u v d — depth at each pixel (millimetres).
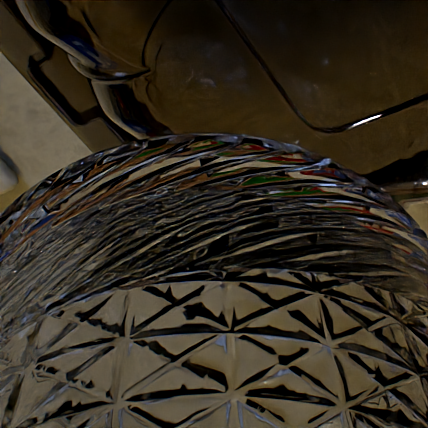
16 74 238
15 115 246
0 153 254
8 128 248
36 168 257
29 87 240
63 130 249
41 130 249
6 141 251
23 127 248
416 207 265
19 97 242
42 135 250
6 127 248
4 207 266
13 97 242
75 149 253
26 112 245
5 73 238
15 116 246
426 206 265
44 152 253
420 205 265
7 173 253
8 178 253
